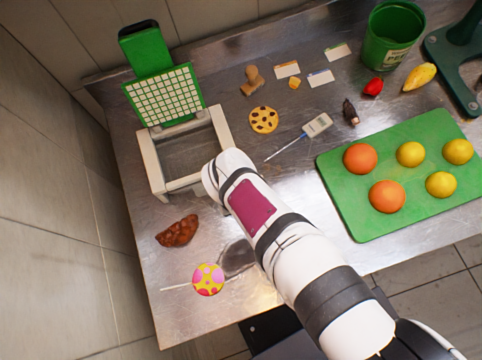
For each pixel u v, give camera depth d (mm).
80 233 639
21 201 500
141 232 760
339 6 822
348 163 739
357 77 846
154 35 556
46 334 455
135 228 764
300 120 820
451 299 1449
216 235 745
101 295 636
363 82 840
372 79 822
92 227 696
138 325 756
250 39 818
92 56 757
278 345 679
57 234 564
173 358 910
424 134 766
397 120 801
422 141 761
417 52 856
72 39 703
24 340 416
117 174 970
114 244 776
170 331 690
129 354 668
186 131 789
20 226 478
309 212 746
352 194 734
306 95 841
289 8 821
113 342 621
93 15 671
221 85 868
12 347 397
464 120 789
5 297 409
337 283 200
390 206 695
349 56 867
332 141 797
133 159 819
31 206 519
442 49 834
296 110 830
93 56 758
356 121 785
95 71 797
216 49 810
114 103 864
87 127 869
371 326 183
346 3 821
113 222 815
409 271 1496
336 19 859
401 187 705
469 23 790
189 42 811
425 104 809
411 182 733
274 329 1447
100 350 570
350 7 838
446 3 894
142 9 693
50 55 721
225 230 747
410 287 1475
